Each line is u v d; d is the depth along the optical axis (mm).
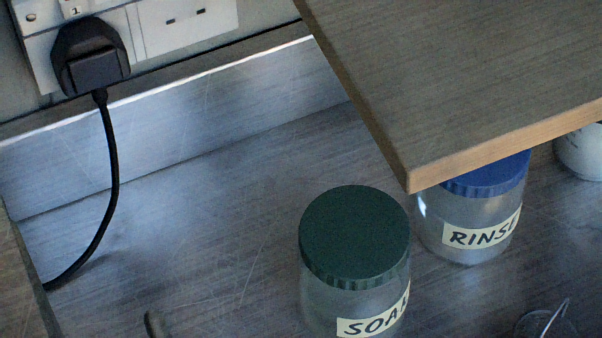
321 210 791
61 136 862
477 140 498
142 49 799
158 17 781
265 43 890
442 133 500
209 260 896
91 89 767
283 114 956
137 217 920
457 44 529
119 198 931
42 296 562
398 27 536
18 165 866
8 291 549
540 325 856
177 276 888
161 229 913
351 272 762
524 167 808
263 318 866
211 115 917
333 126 967
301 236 779
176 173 944
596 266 884
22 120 853
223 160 950
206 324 864
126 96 863
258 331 860
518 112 506
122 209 925
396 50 528
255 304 873
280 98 938
